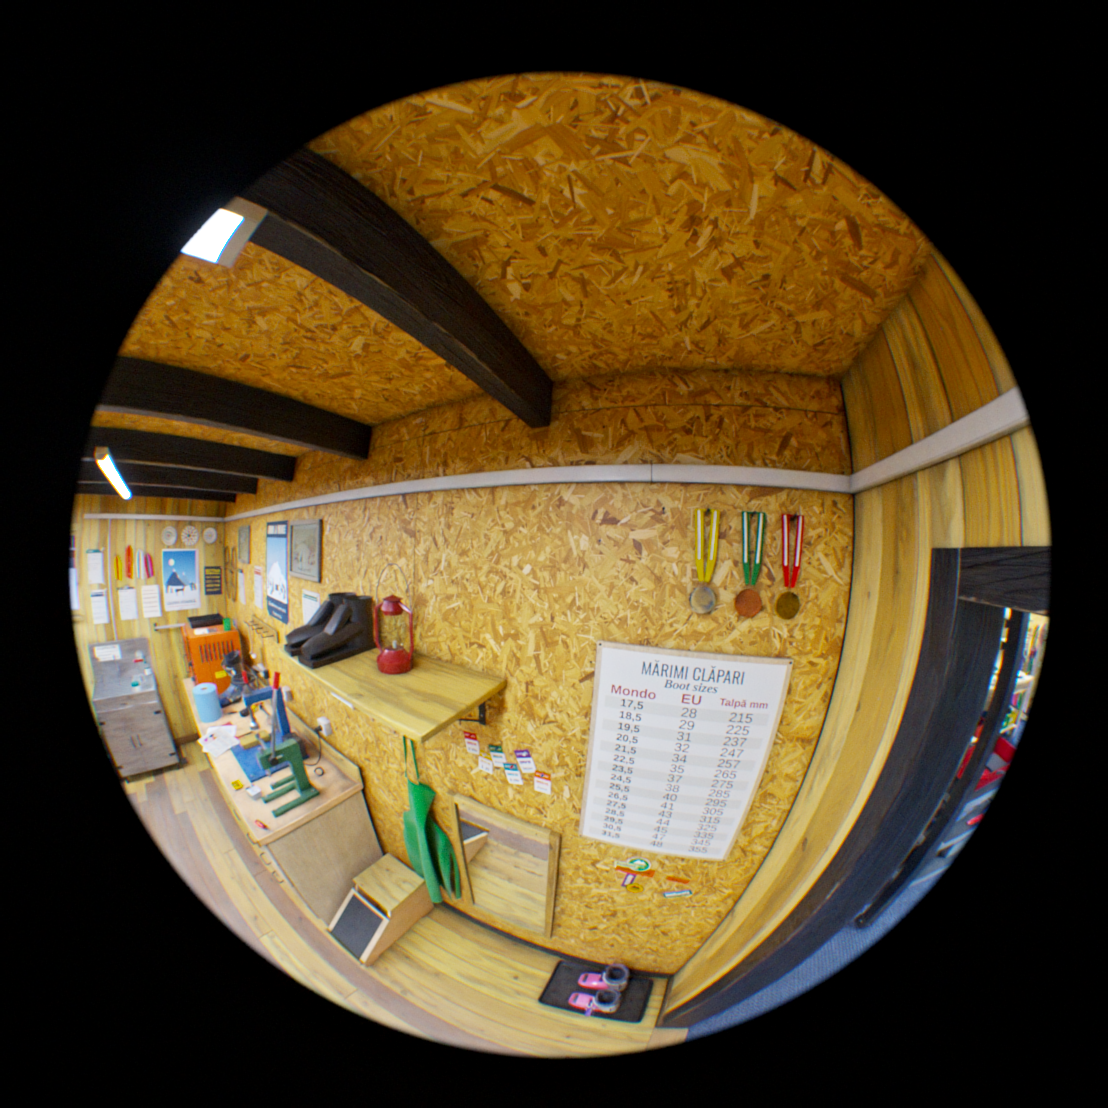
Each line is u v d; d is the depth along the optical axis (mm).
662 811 687
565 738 797
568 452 772
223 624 1559
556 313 499
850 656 500
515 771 860
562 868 818
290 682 1467
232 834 912
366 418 973
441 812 1008
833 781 428
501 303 468
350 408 872
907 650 314
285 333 420
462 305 403
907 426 303
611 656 734
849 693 473
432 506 939
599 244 322
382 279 257
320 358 555
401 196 200
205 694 1112
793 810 549
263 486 1574
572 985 651
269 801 816
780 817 574
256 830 626
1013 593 99
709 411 642
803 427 561
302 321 404
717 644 655
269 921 467
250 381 549
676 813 673
